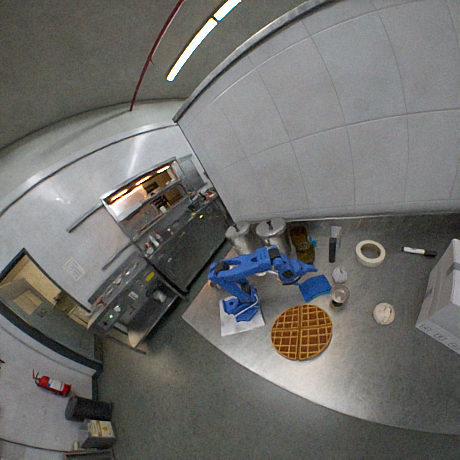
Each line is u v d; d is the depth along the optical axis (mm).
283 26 117
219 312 480
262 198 626
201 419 453
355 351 171
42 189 725
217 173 665
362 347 167
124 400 593
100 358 1119
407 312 142
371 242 339
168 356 1061
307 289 367
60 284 880
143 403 584
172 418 464
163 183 3456
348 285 313
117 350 1281
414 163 166
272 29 132
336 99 214
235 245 640
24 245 555
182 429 379
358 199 363
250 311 407
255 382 638
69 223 1042
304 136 348
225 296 538
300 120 318
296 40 139
